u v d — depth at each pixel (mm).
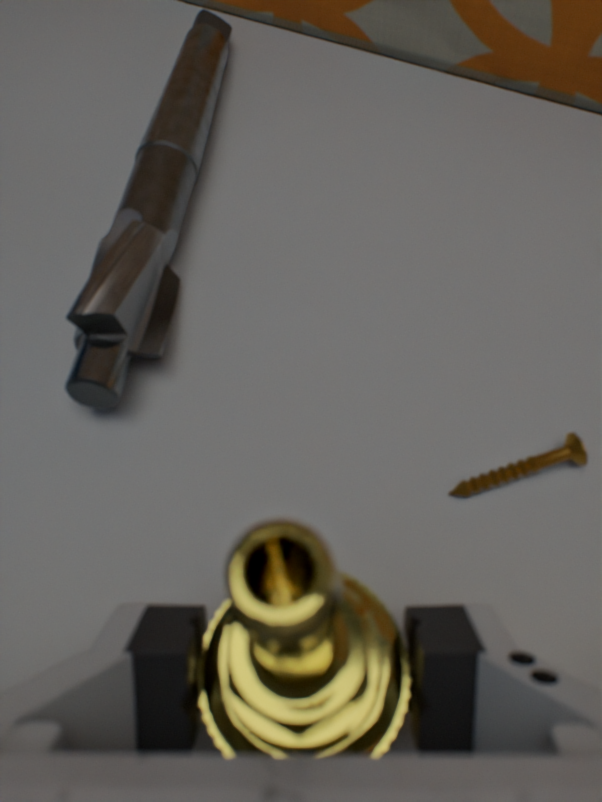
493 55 208
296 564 66
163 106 189
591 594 128
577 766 61
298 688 83
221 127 209
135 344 152
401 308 168
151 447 149
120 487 144
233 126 209
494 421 149
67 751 86
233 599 56
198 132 188
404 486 142
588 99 204
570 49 195
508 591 129
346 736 93
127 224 165
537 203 186
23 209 193
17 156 206
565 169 192
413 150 200
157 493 143
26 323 170
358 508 140
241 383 157
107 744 92
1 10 252
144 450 149
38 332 168
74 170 201
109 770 60
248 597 56
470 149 199
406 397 154
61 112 217
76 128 212
